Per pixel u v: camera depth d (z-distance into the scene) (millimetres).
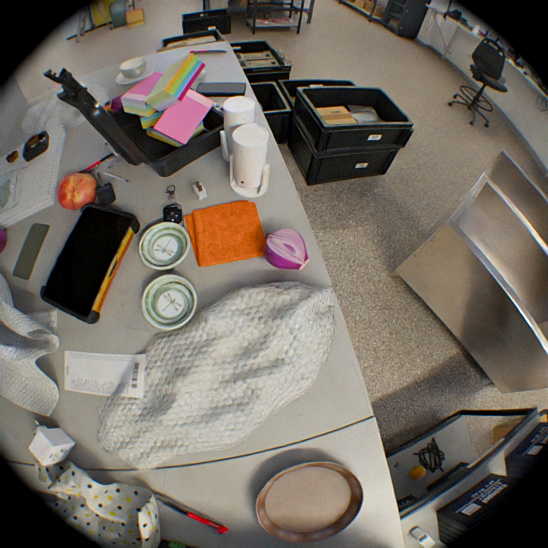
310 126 1524
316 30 3006
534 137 2321
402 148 2079
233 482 382
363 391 456
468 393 1391
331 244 1682
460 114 2493
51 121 621
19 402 357
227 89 701
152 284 477
